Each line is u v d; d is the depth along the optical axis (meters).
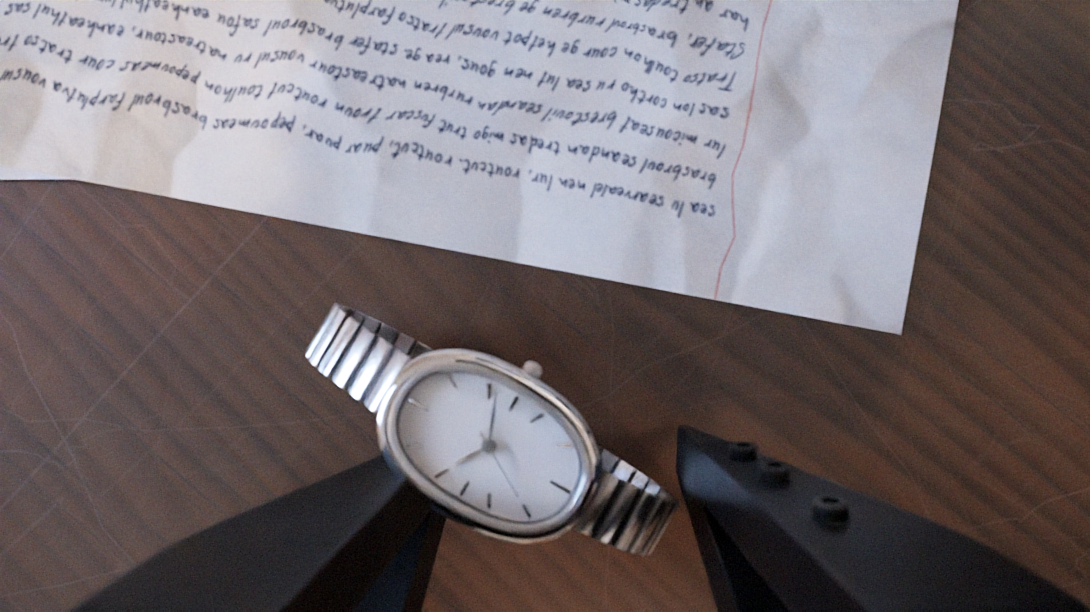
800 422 0.157
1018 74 0.160
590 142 0.158
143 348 0.157
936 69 0.159
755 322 0.158
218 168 0.157
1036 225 0.159
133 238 0.158
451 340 0.157
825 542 0.086
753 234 0.158
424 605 0.156
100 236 0.158
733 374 0.158
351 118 0.157
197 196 0.157
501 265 0.158
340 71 0.157
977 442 0.158
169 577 0.079
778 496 0.101
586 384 0.157
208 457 0.156
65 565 0.155
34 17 0.157
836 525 0.091
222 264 0.158
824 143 0.158
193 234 0.158
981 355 0.158
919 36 0.159
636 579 0.156
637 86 0.158
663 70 0.158
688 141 0.158
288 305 0.157
